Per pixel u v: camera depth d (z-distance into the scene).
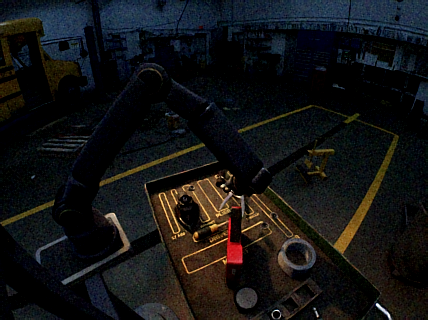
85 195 0.325
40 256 0.374
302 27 6.574
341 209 1.706
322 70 5.259
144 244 1.469
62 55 6.288
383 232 1.402
